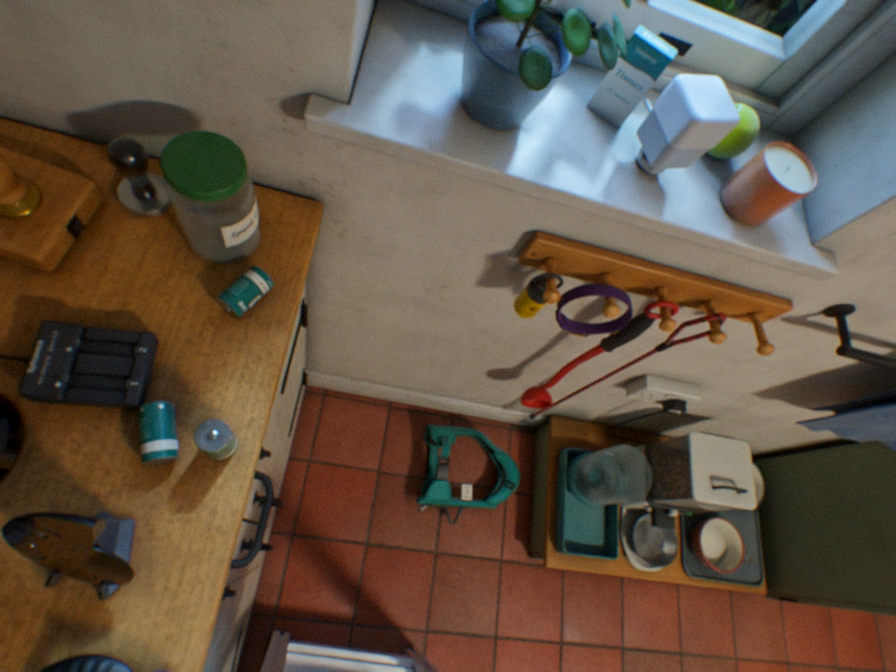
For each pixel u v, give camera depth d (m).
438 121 0.561
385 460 1.476
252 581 1.098
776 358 0.998
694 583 1.467
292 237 0.654
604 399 1.354
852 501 1.365
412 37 0.595
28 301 0.543
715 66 0.667
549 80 0.466
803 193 0.576
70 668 0.439
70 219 0.551
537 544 1.453
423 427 1.541
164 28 0.480
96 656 0.450
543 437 1.567
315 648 1.150
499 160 0.565
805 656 1.624
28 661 0.444
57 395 0.492
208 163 0.508
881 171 0.593
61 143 0.614
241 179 0.514
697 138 0.541
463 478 1.521
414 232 0.741
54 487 0.492
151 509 0.508
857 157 0.627
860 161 0.622
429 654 1.333
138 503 0.507
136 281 0.581
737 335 0.926
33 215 0.538
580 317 0.931
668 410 1.190
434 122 0.558
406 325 1.053
